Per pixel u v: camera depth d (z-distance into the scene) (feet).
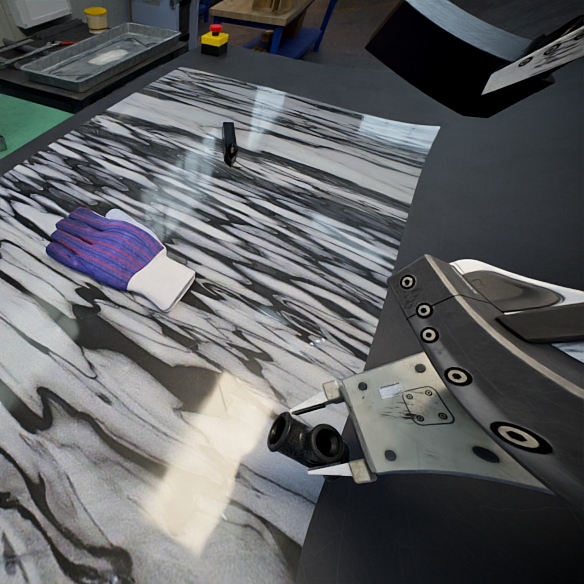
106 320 1.539
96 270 1.627
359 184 2.149
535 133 2.389
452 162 2.305
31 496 1.114
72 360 1.421
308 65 3.452
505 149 2.331
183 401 1.312
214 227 1.910
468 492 1.140
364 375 0.791
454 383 0.490
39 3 4.376
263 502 1.099
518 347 0.461
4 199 2.082
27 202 2.060
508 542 1.093
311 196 2.069
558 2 10.292
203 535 1.045
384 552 1.036
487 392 0.467
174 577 0.982
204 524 1.064
